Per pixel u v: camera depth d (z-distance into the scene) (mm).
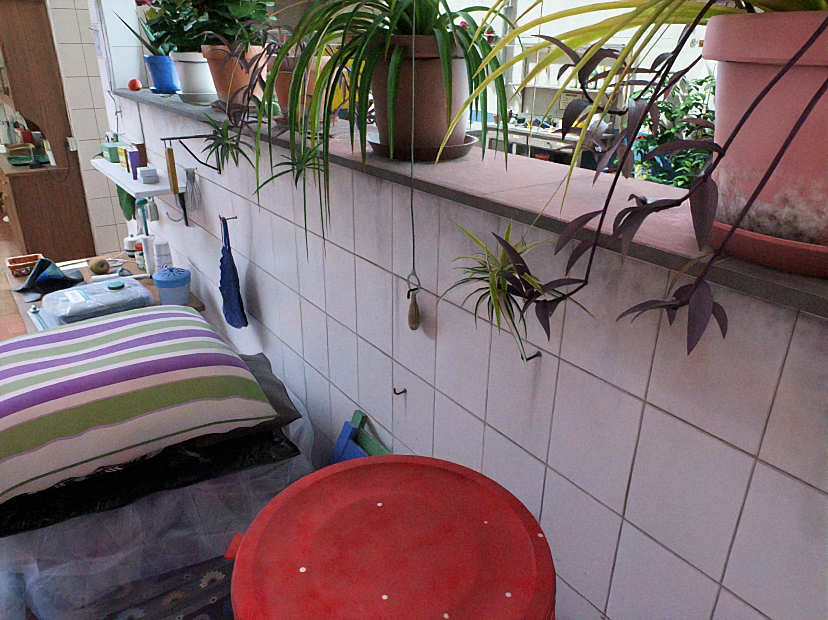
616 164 6748
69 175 4338
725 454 761
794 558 719
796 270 661
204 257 2373
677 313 771
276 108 1943
